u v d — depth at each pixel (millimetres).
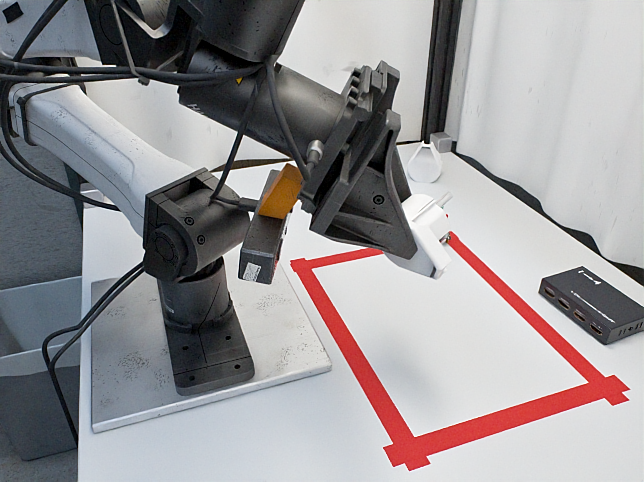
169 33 362
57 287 1446
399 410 469
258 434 448
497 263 656
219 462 426
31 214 1366
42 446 1376
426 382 496
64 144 516
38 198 1352
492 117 843
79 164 516
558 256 668
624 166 620
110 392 474
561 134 705
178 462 427
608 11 606
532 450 434
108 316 560
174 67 394
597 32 623
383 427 454
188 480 413
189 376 475
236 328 528
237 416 464
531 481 411
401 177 451
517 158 821
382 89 373
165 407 461
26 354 1213
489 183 839
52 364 506
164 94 803
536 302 592
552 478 413
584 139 671
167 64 385
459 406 472
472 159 1631
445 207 775
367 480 413
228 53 362
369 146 351
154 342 527
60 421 1351
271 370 495
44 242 1414
